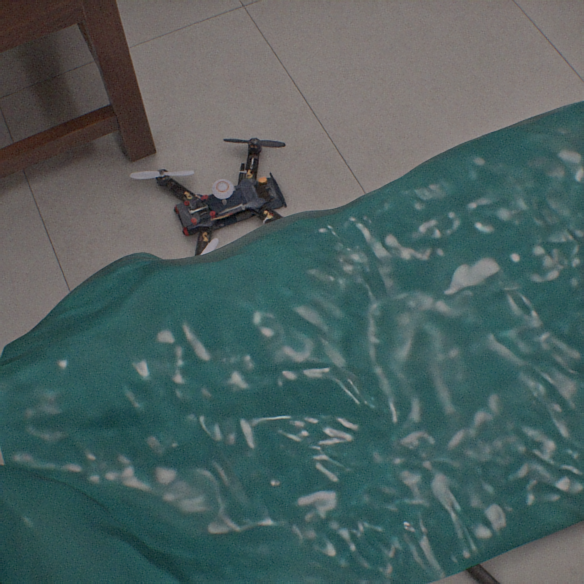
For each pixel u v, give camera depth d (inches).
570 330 12.74
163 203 54.31
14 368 12.31
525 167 14.44
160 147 56.48
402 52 60.76
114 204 54.27
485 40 61.50
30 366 12.17
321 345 12.24
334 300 12.82
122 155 56.16
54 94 58.81
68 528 9.51
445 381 12.45
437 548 11.16
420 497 11.61
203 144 56.59
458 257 13.42
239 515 11.54
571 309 12.93
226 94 58.72
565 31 62.18
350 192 54.75
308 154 56.21
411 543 11.20
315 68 59.92
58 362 12.16
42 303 50.83
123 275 13.95
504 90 59.12
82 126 50.42
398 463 11.91
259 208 53.65
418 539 11.25
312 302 12.60
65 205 54.24
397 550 11.05
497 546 11.04
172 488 11.75
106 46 44.07
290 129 57.22
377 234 13.82
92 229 53.36
